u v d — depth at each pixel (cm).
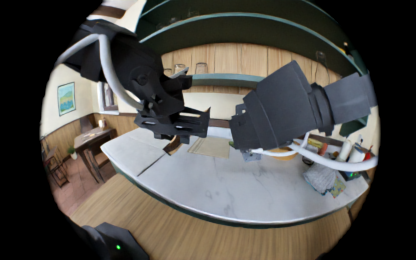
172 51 52.4
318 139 43.3
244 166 37.3
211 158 42.2
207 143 54.0
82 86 101.1
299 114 5.3
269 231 12.8
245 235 13.3
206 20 22.6
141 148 44.3
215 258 8.4
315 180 20.6
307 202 16.3
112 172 113.1
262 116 8.3
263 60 40.9
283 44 28.6
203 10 29.8
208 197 24.4
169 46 44.3
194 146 50.2
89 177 78.1
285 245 7.4
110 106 123.9
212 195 25.1
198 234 14.1
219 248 10.8
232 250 10.1
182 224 16.1
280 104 6.6
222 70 50.3
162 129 15.6
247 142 10.8
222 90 55.1
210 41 41.9
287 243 7.7
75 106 93.8
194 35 34.9
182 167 35.8
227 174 33.3
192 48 48.8
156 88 7.8
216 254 9.4
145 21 28.5
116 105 113.1
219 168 36.3
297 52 29.5
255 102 8.7
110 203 14.4
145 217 15.5
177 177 30.8
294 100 5.4
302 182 24.7
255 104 8.8
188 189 26.6
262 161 39.8
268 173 32.5
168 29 26.2
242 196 24.4
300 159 38.3
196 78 32.8
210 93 59.1
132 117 92.5
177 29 27.6
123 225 10.6
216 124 63.7
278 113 6.9
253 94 8.7
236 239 12.7
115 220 10.6
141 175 28.8
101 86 118.8
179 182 28.9
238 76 28.5
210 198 24.1
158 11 23.3
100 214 9.1
